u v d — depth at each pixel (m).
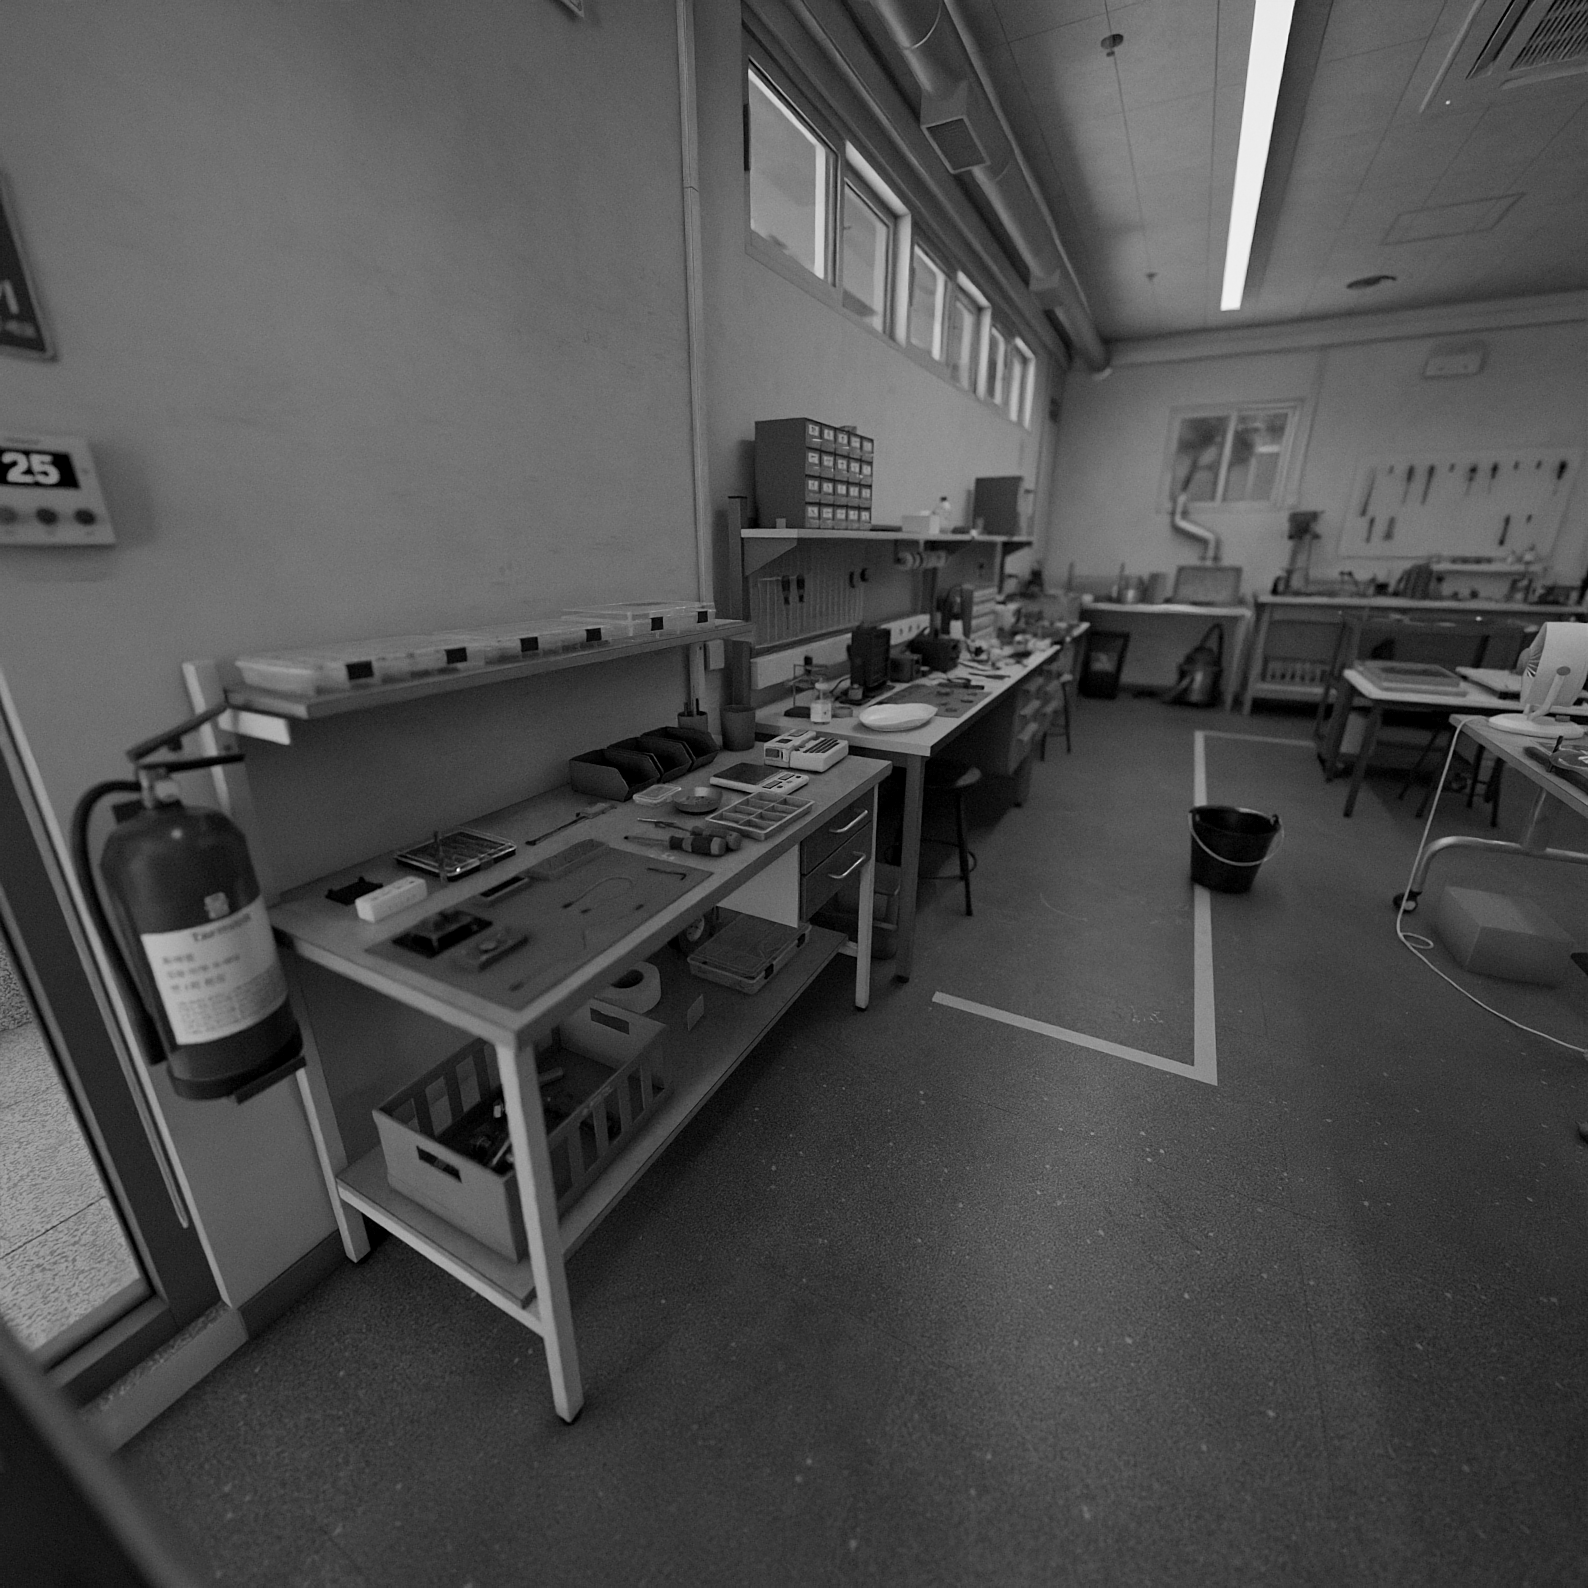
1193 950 2.336
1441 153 2.948
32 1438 0.390
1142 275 4.302
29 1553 0.345
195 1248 1.124
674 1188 1.470
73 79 0.796
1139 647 6.290
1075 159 3.004
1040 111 2.670
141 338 0.879
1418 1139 1.597
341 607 1.138
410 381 1.178
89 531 0.852
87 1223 1.392
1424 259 4.046
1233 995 2.104
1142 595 6.163
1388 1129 1.624
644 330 1.629
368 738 1.210
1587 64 2.363
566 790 1.586
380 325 1.123
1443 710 3.196
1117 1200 1.447
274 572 1.047
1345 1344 1.188
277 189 0.978
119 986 0.962
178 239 0.895
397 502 1.191
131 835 0.852
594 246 1.467
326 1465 1.028
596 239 1.469
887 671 2.533
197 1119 1.071
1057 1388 1.125
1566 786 1.697
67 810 0.888
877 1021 1.985
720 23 1.690
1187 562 5.938
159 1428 1.070
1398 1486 1.009
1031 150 2.936
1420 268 4.179
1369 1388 1.126
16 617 0.823
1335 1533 0.961
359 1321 1.218
